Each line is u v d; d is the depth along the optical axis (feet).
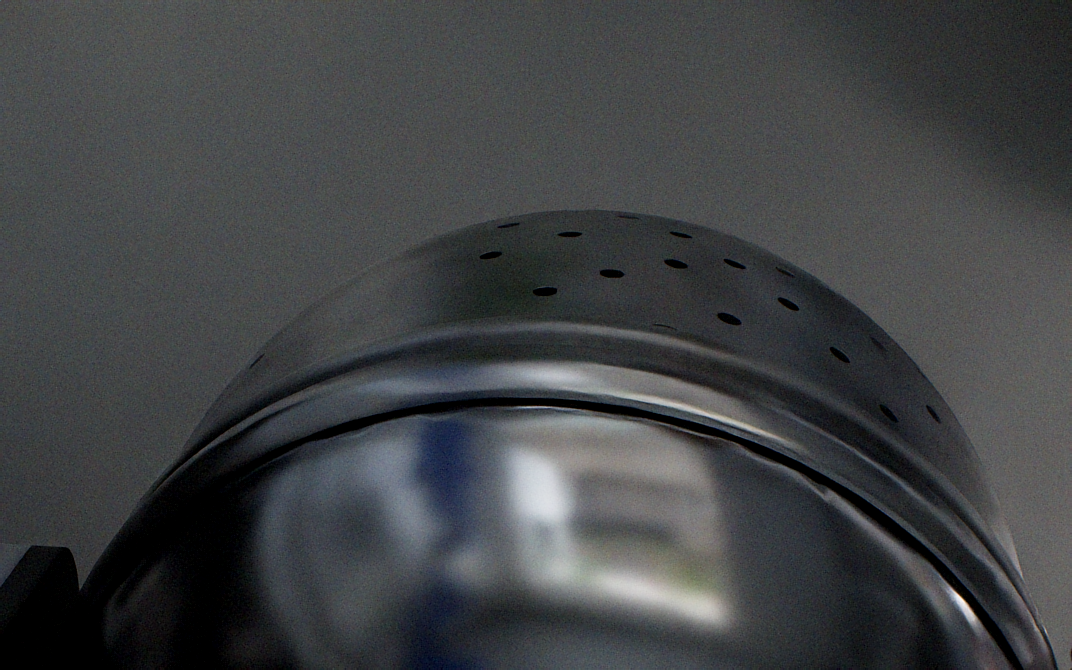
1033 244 1.272
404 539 0.302
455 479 0.305
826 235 1.257
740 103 1.243
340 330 0.361
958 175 1.263
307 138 1.215
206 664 0.311
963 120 1.260
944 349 1.272
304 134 1.215
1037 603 1.293
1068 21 1.262
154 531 0.337
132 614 0.328
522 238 0.371
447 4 1.218
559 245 0.365
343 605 0.301
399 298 0.361
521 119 1.229
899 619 0.303
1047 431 1.284
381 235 1.225
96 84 1.198
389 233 1.226
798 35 1.244
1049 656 0.327
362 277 0.384
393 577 0.300
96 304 1.209
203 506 0.329
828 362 0.347
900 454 0.329
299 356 0.362
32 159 1.198
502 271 0.358
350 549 0.304
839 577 0.301
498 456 0.306
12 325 1.205
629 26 1.231
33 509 1.216
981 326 1.273
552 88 1.229
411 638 0.296
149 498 0.342
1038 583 1.292
